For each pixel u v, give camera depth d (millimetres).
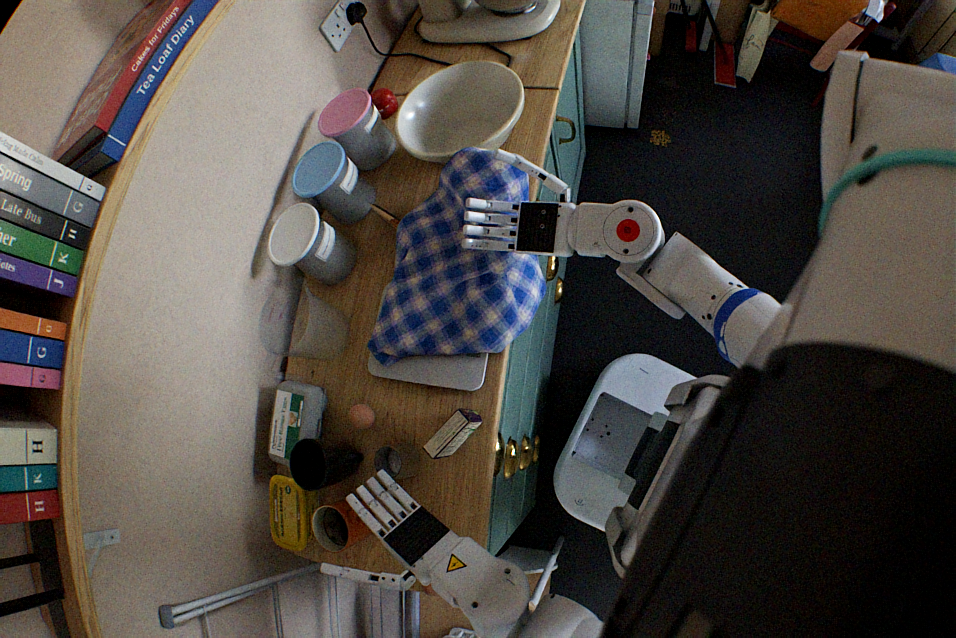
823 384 87
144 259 324
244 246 531
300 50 476
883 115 110
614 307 1613
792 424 90
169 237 361
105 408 289
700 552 99
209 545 498
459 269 630
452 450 666
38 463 116
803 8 1039
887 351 77
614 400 1374
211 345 498
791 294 136
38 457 116
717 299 488
